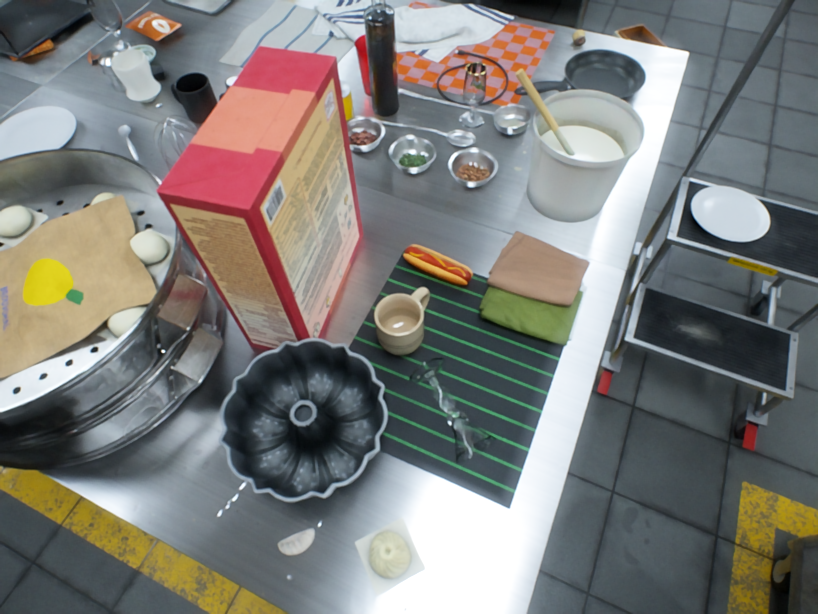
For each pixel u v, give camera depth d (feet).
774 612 4.620
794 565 4.326
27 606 4.845
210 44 4.998
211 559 2.602
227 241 2.263
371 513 2.692
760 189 7.266
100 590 4.895
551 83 4.274
